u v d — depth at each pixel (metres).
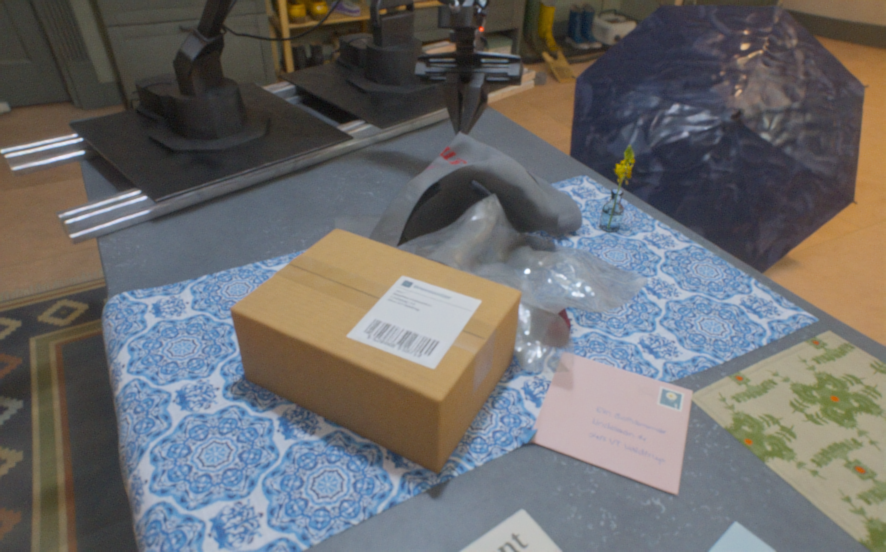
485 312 0.663
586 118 2.271
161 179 1.024
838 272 2.268
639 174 2.176
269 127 1.200
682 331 0.811
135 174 1.036
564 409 0.698
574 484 0.625
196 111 1.097
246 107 1.254
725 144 2.069
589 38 4.368
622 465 0.640
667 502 0.612
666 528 0.590
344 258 0.739
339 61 1.497
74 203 2.570
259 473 0.628
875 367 0.768
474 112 0.868
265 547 0.566
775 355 0.779
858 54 4.228
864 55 4.206
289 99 1.404
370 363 0.598
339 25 3.761
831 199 2.181
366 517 0.591
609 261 0.934
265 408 0.695
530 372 0.746
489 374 0.680
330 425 0.677
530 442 0.665
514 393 0.718
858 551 0.583
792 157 2.107
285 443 0.657
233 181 1.086
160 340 0.778
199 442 0.656
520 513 0.589
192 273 0.897
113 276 0.888
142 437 0.660
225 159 1.087
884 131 3.248
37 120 3.215
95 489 1.501
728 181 2.103
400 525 0.586
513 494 0.614
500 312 0.663
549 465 0.642
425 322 0.647
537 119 3.369
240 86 1.372
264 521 0.586
